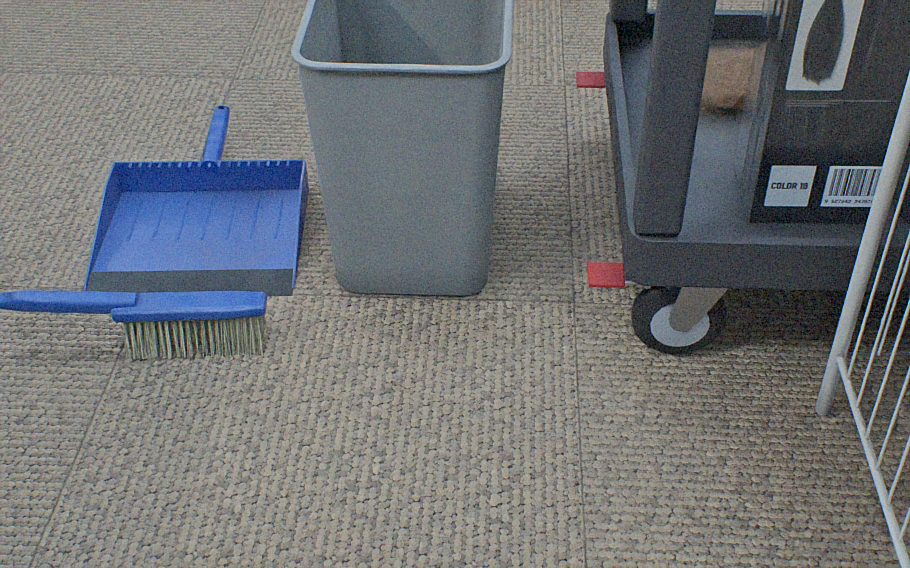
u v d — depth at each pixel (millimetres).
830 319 1273
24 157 1539
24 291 1201
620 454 1118
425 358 1227
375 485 1089
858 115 1090
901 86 1069
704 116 1341
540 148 1552
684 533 1043
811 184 1142
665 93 990
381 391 1188
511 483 1090
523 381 1198
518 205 1448
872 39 1040
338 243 1263
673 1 936
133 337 1220
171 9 1887
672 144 1023
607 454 1118
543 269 1346
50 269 1350
